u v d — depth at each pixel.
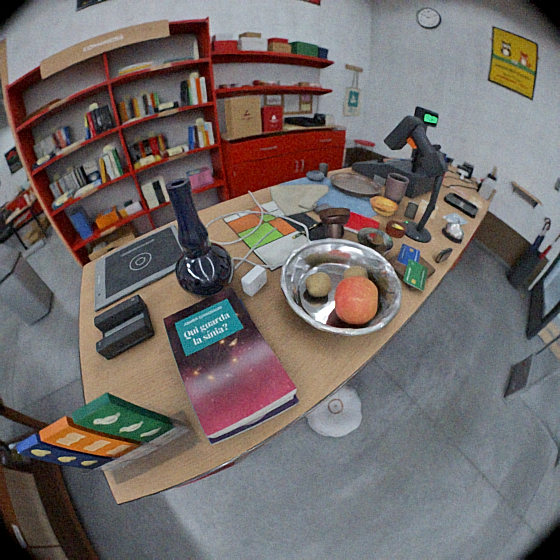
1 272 0.846
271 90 1.668
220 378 0.248
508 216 1.497
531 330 1.072
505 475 0.459
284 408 0.268
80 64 0.602
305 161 1.986
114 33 0.498
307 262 0.454
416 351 1.210
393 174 0.668
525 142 0.940
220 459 0.231
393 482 0.693
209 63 1.040
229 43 1.032
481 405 0.868
